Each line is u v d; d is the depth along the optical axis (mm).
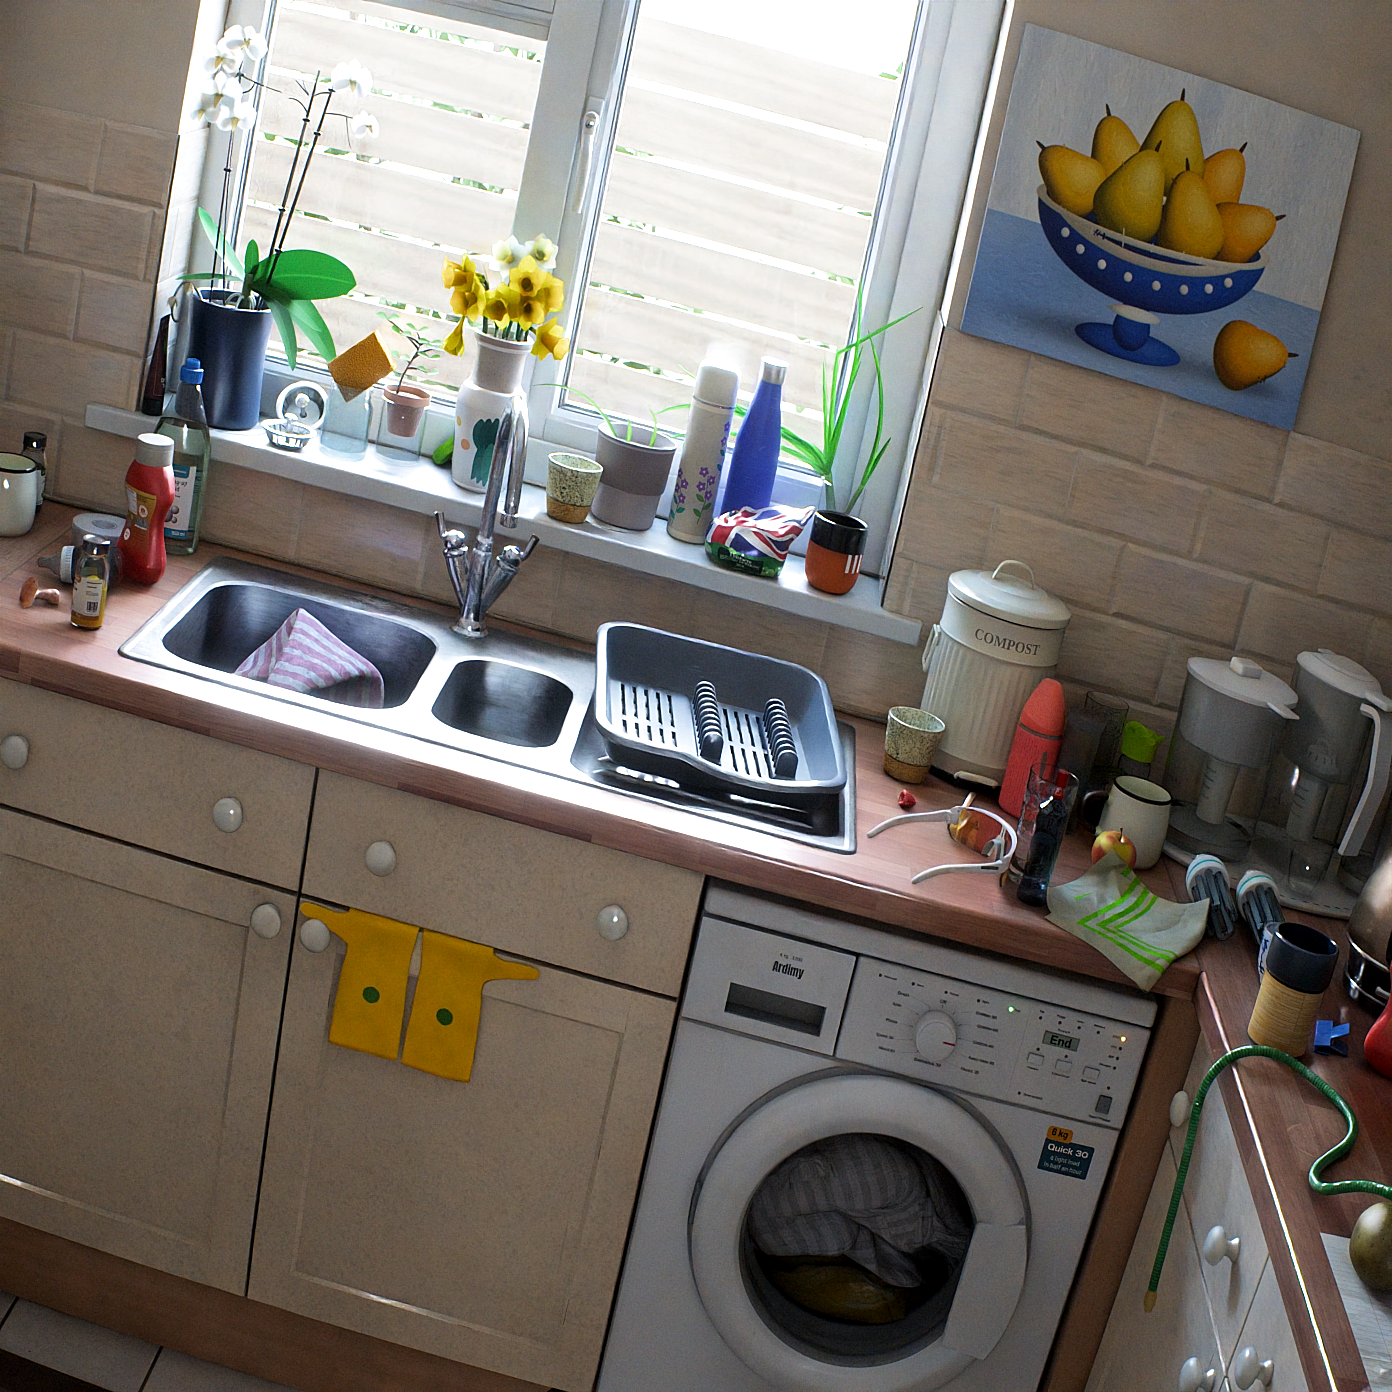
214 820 2576
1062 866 2741
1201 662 2872
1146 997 2585
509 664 2939
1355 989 2540
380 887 2615
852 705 3096
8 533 2913
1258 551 2980
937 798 2862
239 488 3088
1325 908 2815
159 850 2629
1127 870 2700
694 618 3082
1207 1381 2144
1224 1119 2349
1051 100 2826
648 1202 2715
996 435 2971
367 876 2612
